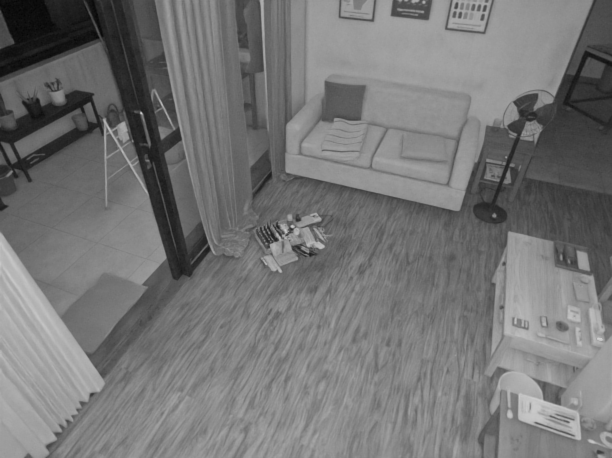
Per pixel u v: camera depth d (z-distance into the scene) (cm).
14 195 392.2
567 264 257.8
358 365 257.0
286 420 230.9
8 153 406.9
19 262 169.2
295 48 392.3
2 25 337.2
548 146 464.8
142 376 250.9
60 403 211.6
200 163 275.1
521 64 351.2
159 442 221.6
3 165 391.6
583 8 312.4
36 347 190.1
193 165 267.5
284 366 256.4
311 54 415.7
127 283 306.6
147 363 257.6
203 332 275.3
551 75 347.7
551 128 498.1
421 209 376.4
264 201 385.2
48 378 202.1
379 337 272.5
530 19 329.6
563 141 473.8
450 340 270.7
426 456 216.4
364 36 386.0
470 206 380.0
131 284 305.8
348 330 276.7
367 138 387.6
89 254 331.3
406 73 392.1
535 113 301.6
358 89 387.2
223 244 332.5
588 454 174.1
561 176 418.4
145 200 386.2
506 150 355.8
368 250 335.4
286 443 221.5
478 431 226.1
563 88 593.1
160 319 283.2
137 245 339.4
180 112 243.0
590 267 257.1
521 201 386.0
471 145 347.8
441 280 310.8
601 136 483.6
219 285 306.7
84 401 231.7
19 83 399.5
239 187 350.2
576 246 270.9
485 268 320.2
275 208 377.2
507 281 249.2
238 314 286.6
